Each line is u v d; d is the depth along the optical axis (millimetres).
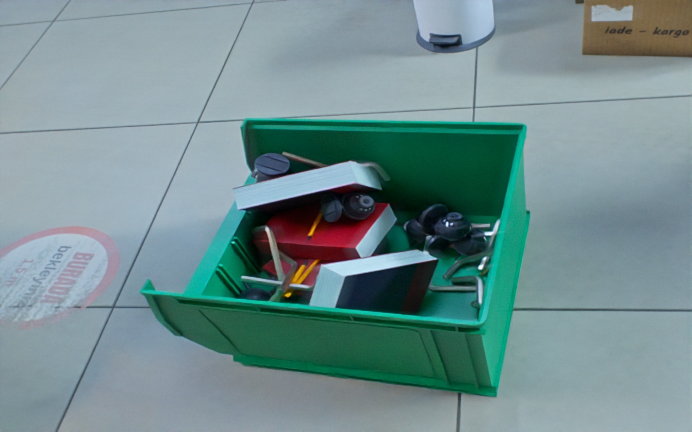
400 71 1655
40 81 1908
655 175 1294
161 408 1131
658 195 1260
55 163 1639
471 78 1590
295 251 1211
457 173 1194
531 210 1287
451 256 1239
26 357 1251
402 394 1074
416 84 1609
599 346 1074
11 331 1300
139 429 1111
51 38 2069
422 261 1085
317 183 1123
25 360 1247
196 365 1177
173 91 1762
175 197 1482
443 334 894
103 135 1683
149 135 1651
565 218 1260
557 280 1171
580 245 1213
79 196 1539
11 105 1848
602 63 1546
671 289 1121
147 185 1525
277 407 1096
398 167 1213
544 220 1265
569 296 1145
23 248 1451
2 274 1408
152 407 1135
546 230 1248
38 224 1498
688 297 1106
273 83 1711
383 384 1092
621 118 1415
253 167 1294
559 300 1143
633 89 1469
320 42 1802
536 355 1082
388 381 1090
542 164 1363
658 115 1402
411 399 1066
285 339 1030
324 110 1601
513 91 1533
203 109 1689
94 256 1398
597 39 1530
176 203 1468
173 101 1731
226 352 1142
